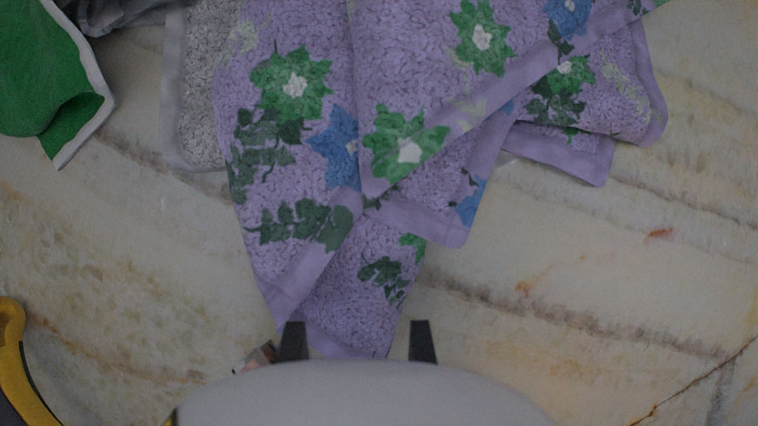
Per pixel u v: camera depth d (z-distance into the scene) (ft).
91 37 0.567
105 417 0.621
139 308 0.600
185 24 0.524
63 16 0.434
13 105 0.510
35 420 0.477
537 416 0.183
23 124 0.522
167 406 0.614
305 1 0.414
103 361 0.611
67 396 0.621
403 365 0.192
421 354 0.259
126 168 0.583
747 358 0.584
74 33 0.452
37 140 0.583
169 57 0.528
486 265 0.581
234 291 0.593
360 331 0.513
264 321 0.596
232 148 0.431
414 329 0.283
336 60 0.434
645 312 0.581
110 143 0.580
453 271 0.583
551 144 0.524
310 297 0.510
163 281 0.595
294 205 0.439
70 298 0.604
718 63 0.544
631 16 0.507
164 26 0.564
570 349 0.588
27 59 0.494
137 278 0.596
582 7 0.468
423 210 0.466
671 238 0.571
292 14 0.415
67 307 0.605
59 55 0.479
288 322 0.289
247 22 0.422
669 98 0.553
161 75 0.570
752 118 0.550
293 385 0.174
